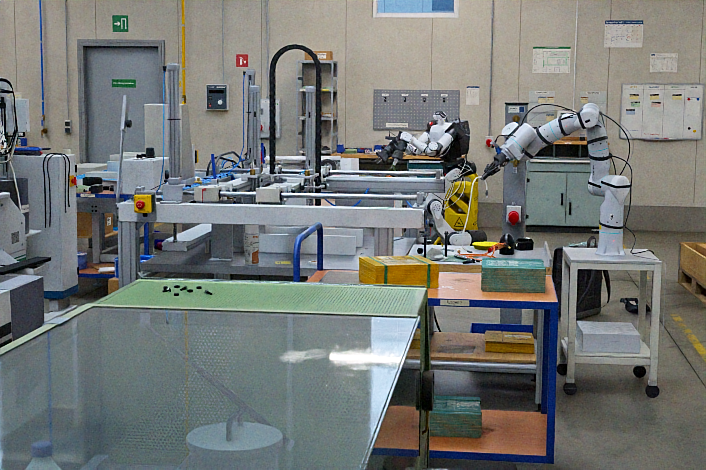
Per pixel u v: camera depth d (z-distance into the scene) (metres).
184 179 6.218
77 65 13.927
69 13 13.874
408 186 6.914
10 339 4.852
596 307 8.284
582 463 5.014
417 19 13.372
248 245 5.619
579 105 13.257
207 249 5.972
